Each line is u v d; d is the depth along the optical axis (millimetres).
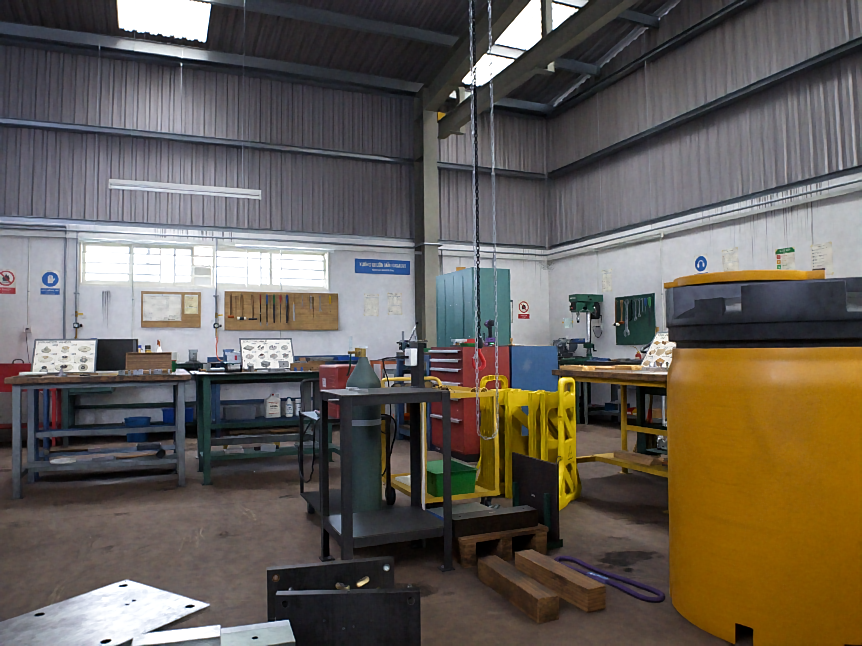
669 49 7550
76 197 7380
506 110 9670
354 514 3048
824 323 1921
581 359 8280
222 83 8093
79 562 2928
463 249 9155
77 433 4851
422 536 2795
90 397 7234
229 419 7511
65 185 7335
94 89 7493
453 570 2828
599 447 6210
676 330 2360
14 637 1362
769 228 6195
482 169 9462
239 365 4943
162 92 7806
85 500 4164
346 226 8691
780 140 6228
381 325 8670
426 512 3073
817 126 5855
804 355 1953
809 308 1933
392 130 9021
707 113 7060
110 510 3906
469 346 5603
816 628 1890
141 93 7705
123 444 6684
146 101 7743
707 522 2153
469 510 3218
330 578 2084
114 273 7400
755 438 2014
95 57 7507
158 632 1388
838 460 1886
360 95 8828
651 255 7718
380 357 8646
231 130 8121
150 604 1564
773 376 1987
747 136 6587
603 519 3623
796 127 6064
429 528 2814
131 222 7529
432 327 8573
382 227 8897
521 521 3023
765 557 1981
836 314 1904
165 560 2972
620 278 8239
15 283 6972
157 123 7780
